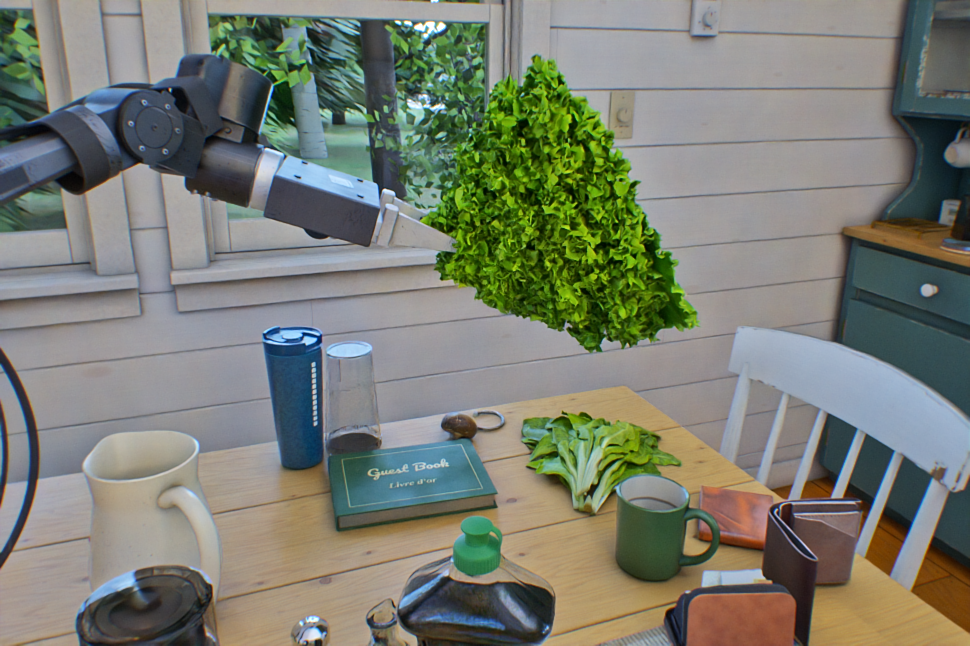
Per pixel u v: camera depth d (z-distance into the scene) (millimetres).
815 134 2197
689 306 626
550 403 1329
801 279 2338
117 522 717
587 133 596
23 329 1582
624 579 878
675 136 2027
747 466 2485
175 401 1742
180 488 721
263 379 1803
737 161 2125
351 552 920
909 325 2155
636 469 1082
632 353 2184
